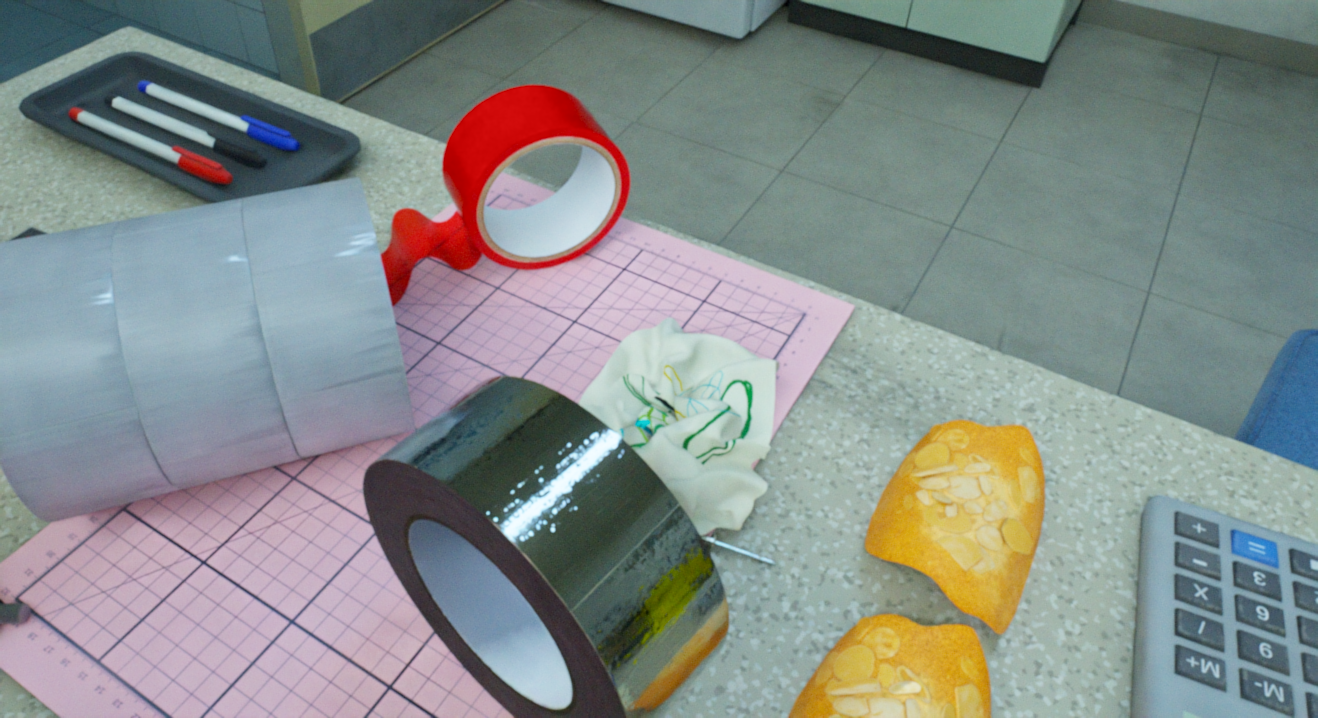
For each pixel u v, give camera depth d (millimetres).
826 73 2207
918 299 1629
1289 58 2225
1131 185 1887
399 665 371
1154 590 386
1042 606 397
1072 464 452
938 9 2122
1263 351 1545
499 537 278
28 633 380
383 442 453
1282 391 874
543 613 284
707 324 516
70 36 2304
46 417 352
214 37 2226
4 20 2363
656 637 285
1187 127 2050
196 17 2219
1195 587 385
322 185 420
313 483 435
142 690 363
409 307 523
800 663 377
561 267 550
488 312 521
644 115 2061
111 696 361
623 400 462
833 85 2166
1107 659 380
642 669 281
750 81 2175
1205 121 2069
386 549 359
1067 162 1944
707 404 441
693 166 1919
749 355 482
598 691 285
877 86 2165
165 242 381
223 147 620
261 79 713
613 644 275
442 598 352
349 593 394
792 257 1709
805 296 533
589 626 271
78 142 647
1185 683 355
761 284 541
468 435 303
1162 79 2203
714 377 470
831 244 1737
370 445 452
